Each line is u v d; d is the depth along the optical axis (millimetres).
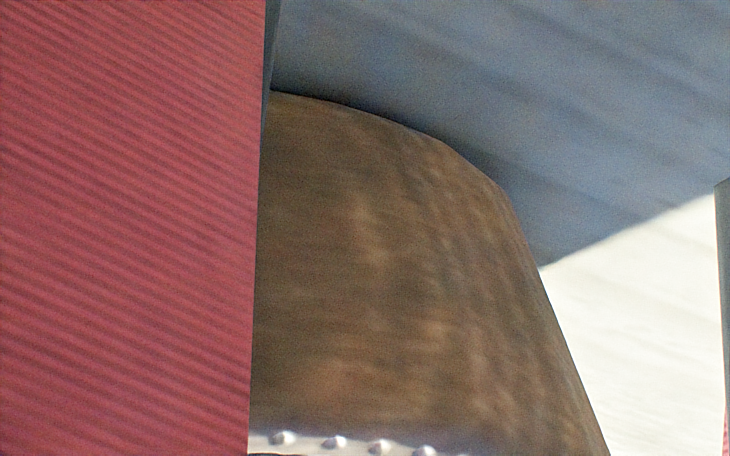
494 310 140
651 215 170
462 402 128
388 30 145
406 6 143
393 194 142
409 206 141
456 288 138
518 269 147
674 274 178
